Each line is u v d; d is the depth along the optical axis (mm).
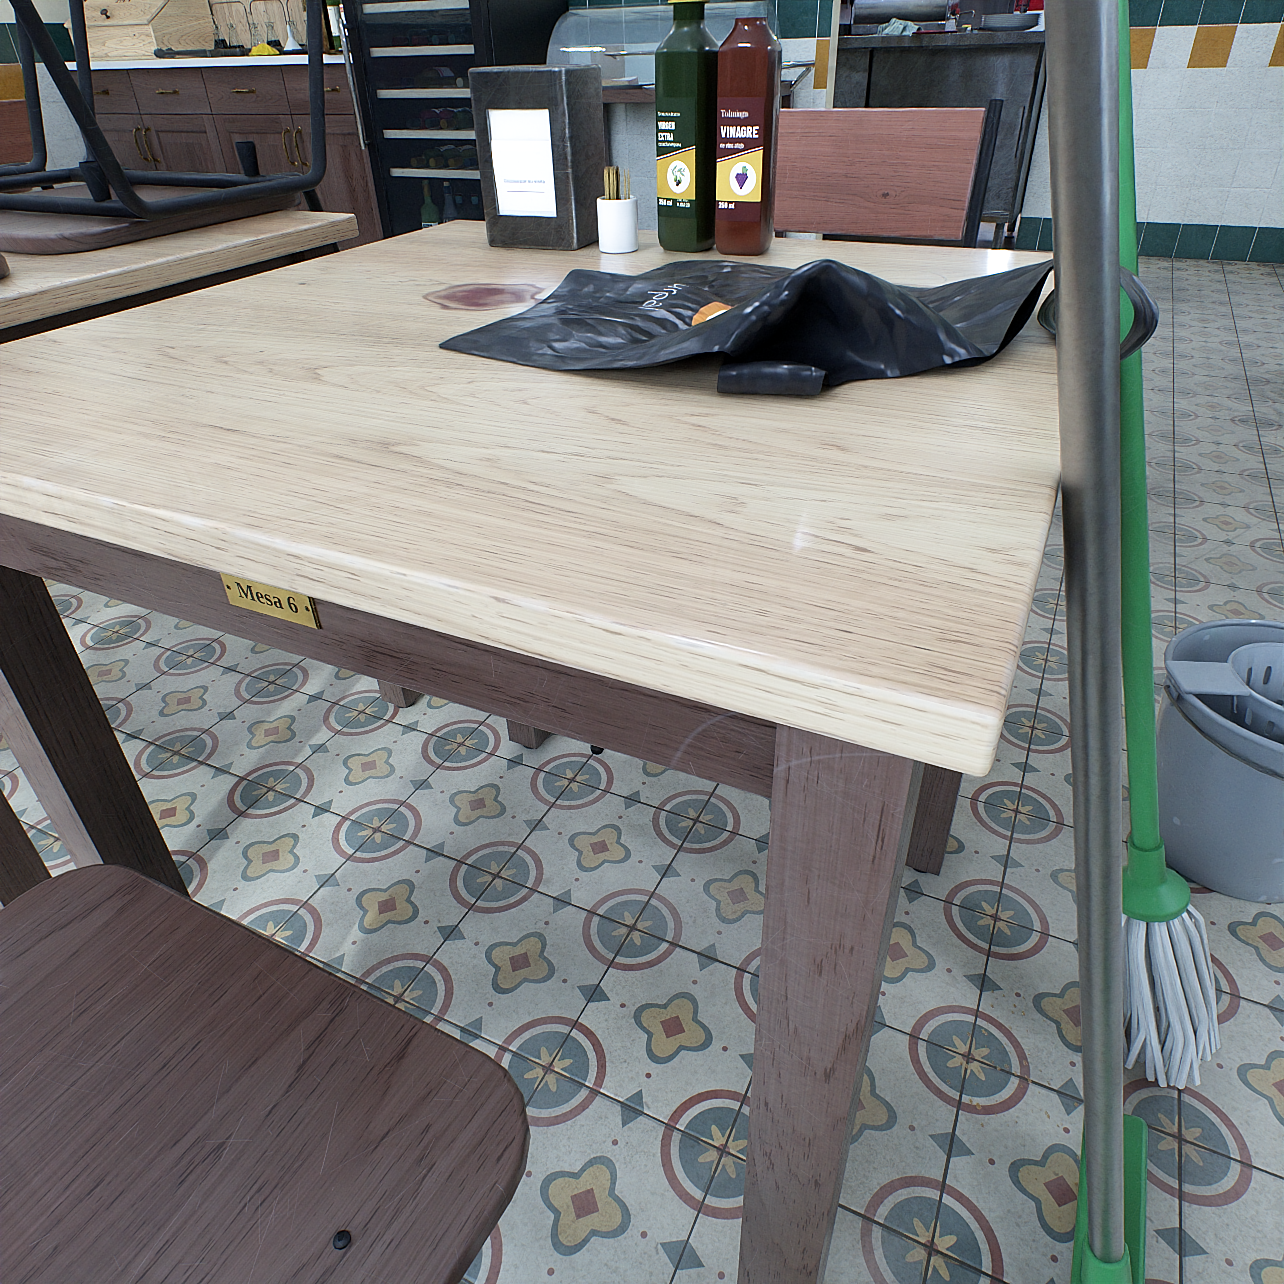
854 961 379
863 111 1229
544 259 829
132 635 1686
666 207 822
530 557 347
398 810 1279
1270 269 3926
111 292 847
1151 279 3831
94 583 526
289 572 371
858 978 384
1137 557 694
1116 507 382
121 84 3953
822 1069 430
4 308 767
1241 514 1977
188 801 1306
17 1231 410
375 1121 448
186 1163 433
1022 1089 918
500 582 331
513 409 489
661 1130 893
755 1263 572
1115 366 354
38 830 1265
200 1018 498
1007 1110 900
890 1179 849
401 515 381
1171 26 3759
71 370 573
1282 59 3662
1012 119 3974
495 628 333
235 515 386
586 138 834
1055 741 1364
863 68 4085
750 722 355
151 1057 480
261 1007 503
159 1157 436
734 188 785
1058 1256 792
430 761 1365
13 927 554
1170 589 1723
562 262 816
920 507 374
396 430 467
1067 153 322
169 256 894
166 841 1240
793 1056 435
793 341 546
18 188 1210
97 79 3997
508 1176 425
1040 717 1413
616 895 1141
